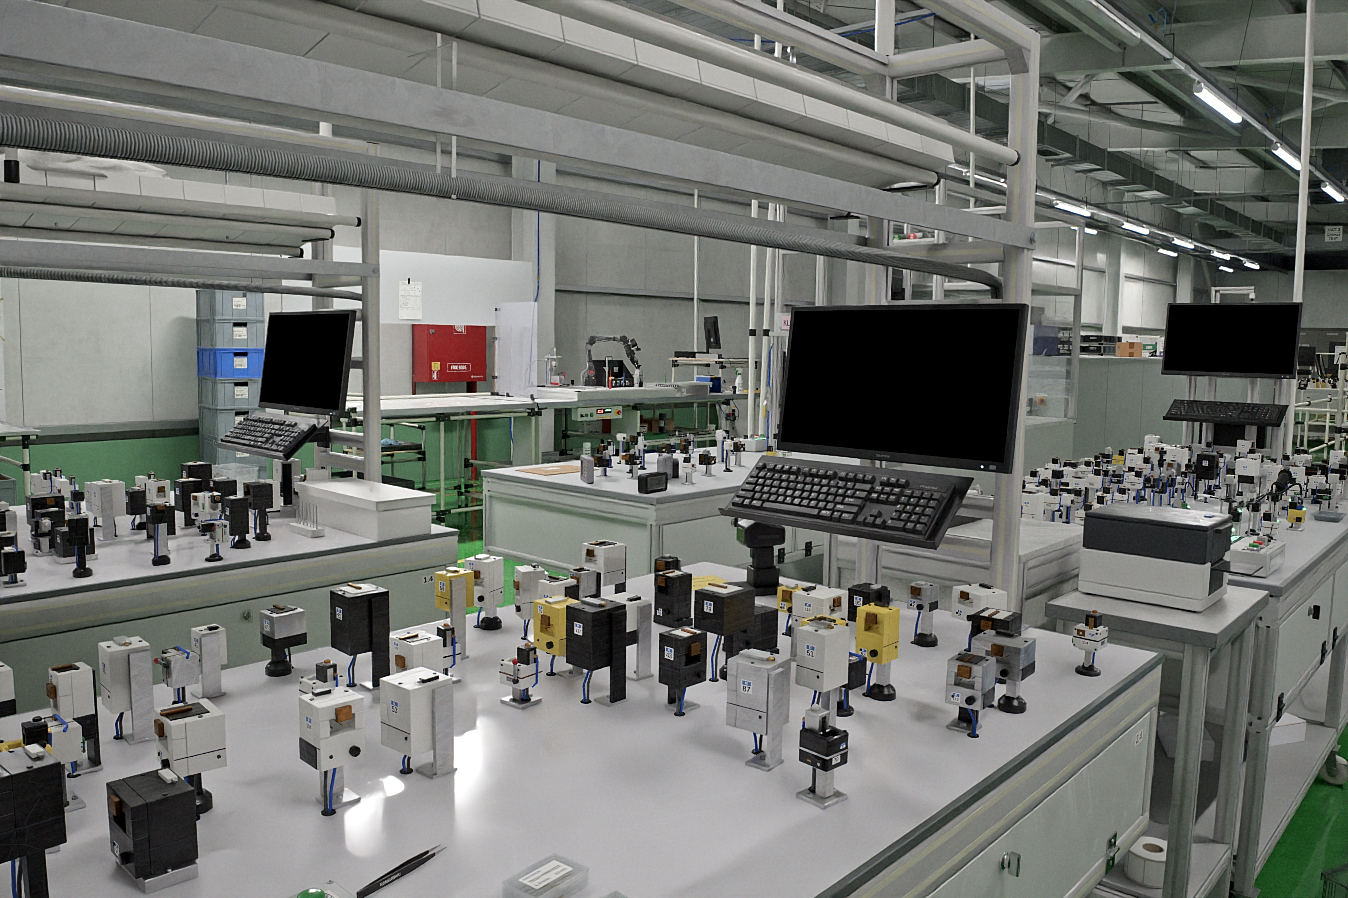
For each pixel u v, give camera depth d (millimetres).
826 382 2032
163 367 8323
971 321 1831
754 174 1229
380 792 1183
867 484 1882
